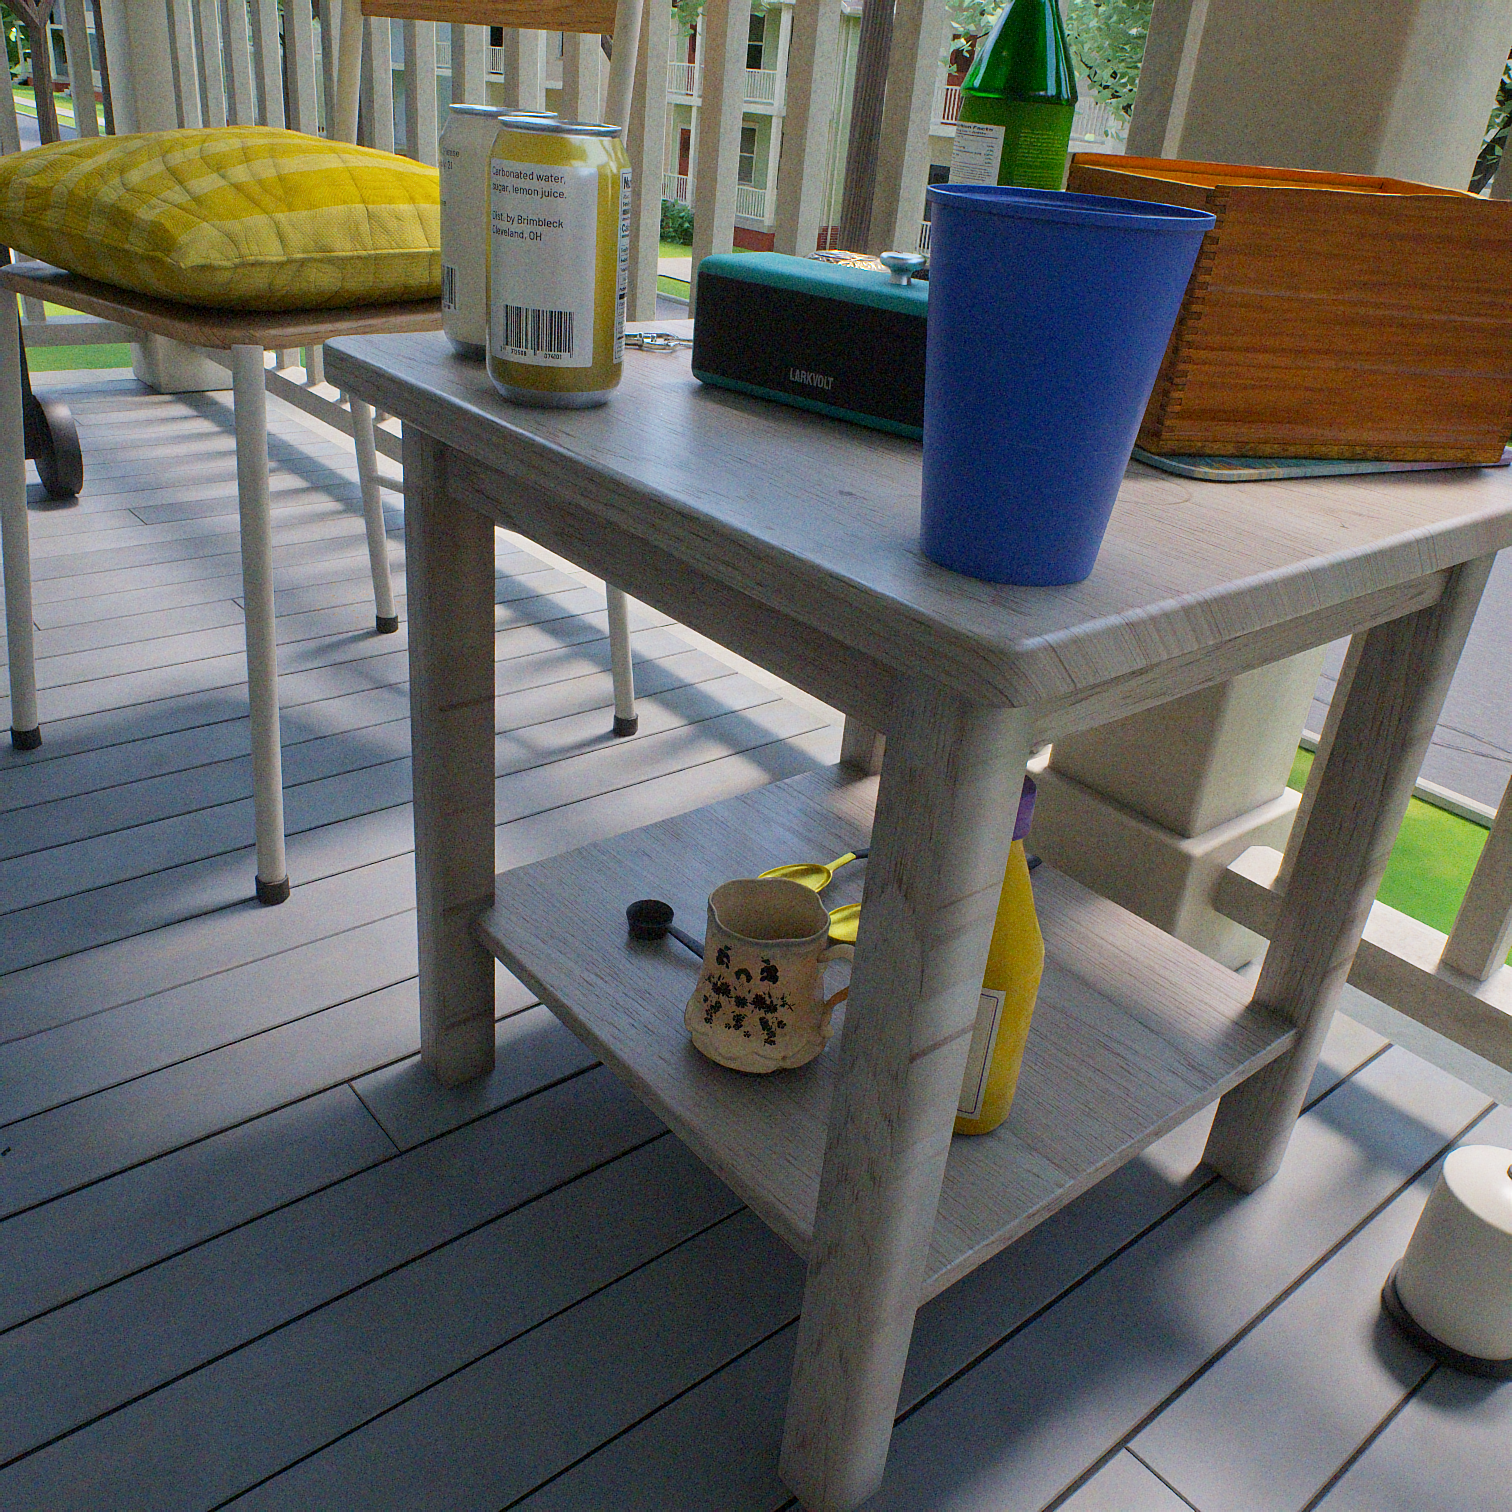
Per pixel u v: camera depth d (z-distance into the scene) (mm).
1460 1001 912
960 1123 720
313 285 983
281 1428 691
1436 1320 784
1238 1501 699
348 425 2089
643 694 1537
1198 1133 950
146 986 998
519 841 1227
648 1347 753
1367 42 782
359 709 1442
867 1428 647
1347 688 938
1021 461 429
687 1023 765
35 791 1234
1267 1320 806
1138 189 626
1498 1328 765
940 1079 553
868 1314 597
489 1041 935
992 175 713
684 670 1609
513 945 848
